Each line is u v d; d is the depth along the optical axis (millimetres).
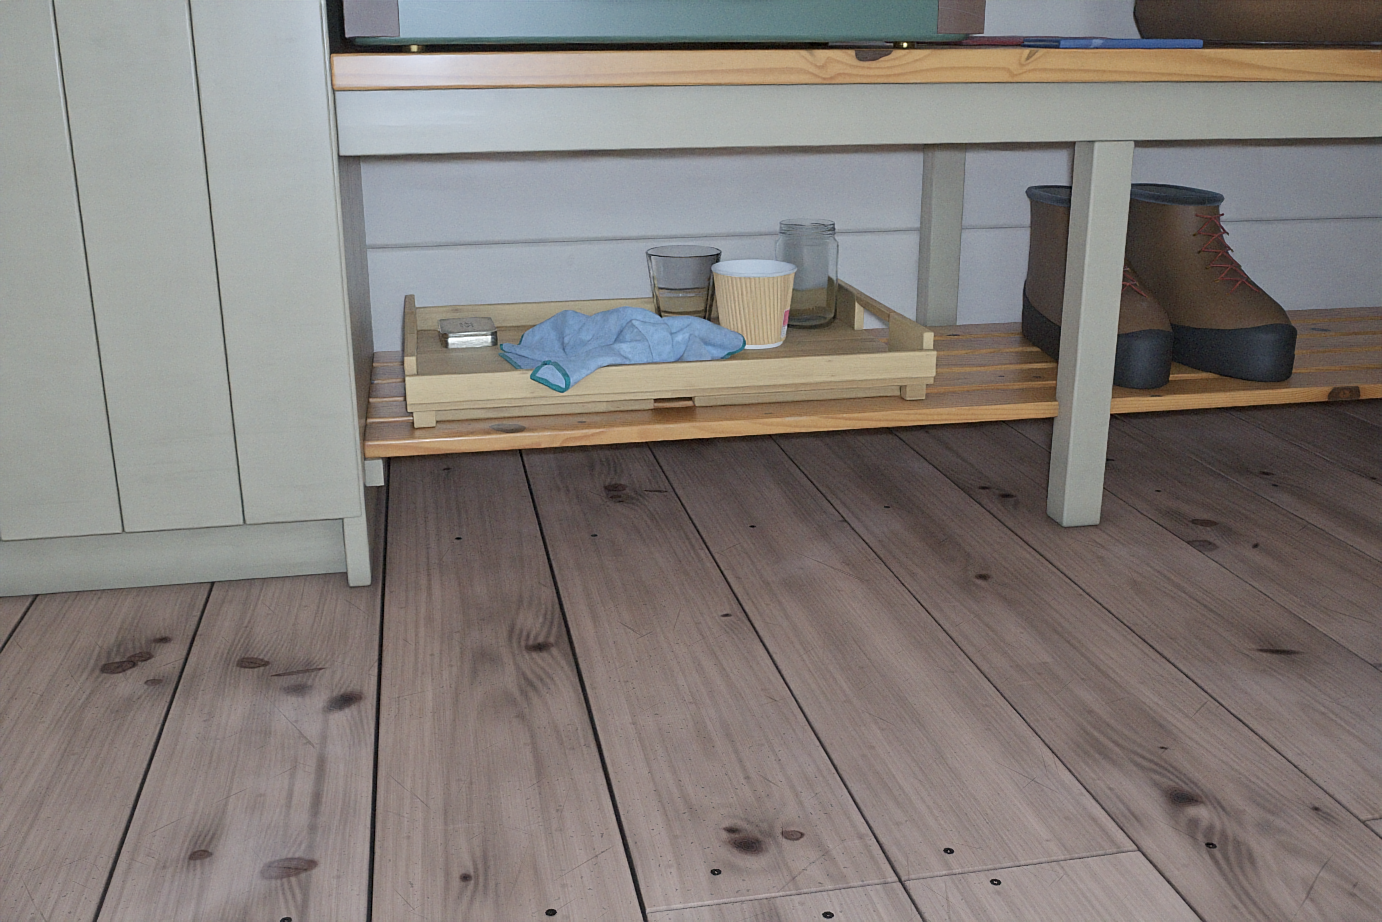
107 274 1066
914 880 772
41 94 1018
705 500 1402
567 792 865
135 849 803
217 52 1033
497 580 1201
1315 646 1062
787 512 1366
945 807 845
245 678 1019
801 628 1100
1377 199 1763
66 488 1109
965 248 1674
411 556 1257
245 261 1083
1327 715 954
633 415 1269
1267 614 1121
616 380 1239
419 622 1116
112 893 761
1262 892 757
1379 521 1334
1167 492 1421
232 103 1046
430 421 1230
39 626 1109
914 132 1171
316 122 1062
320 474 1147
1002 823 827
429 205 1536
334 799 857
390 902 755
